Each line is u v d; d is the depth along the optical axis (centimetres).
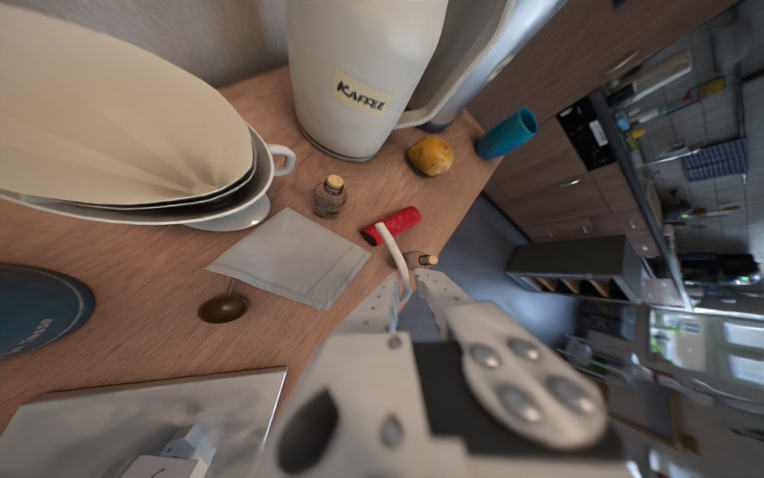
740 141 108.5
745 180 123.1
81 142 10.9
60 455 13.0
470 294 164.2
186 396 16.2
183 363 17.2
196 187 17.0
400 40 12.9
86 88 10.0
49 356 13.9
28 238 14.0
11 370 13.1
